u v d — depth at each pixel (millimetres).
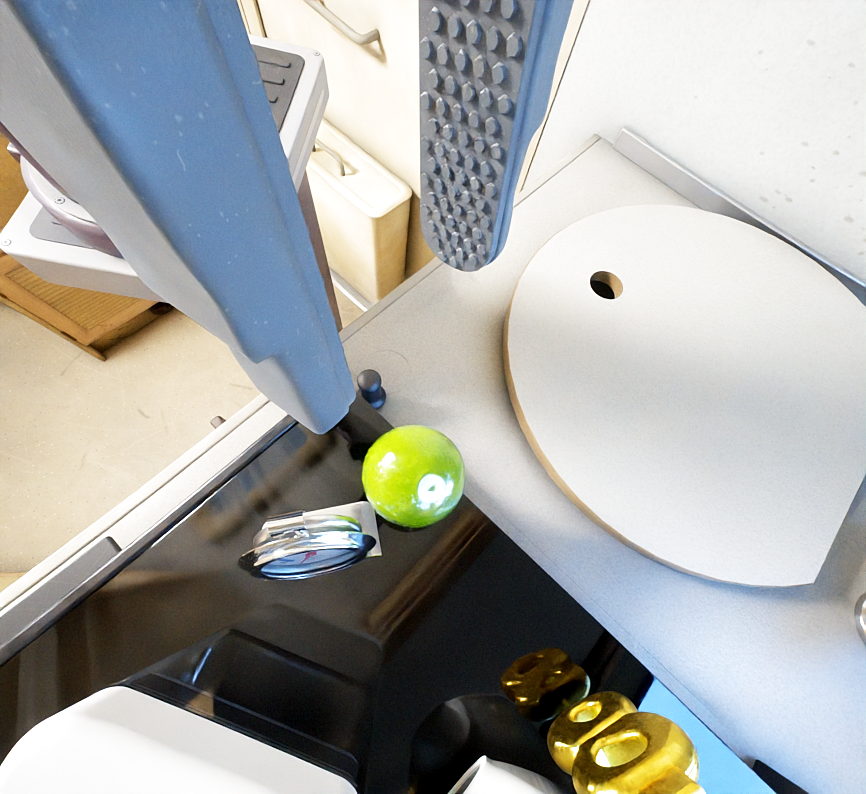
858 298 410
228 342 52
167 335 1282
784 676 290
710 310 372
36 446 1128
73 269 251
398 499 197
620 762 179
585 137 491
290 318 52
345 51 681
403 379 342
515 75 70
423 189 101
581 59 441
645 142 445
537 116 81
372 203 769
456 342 359
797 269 399
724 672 287
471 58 72
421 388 340
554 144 525
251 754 127
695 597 302
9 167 795
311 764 134
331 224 920
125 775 111
